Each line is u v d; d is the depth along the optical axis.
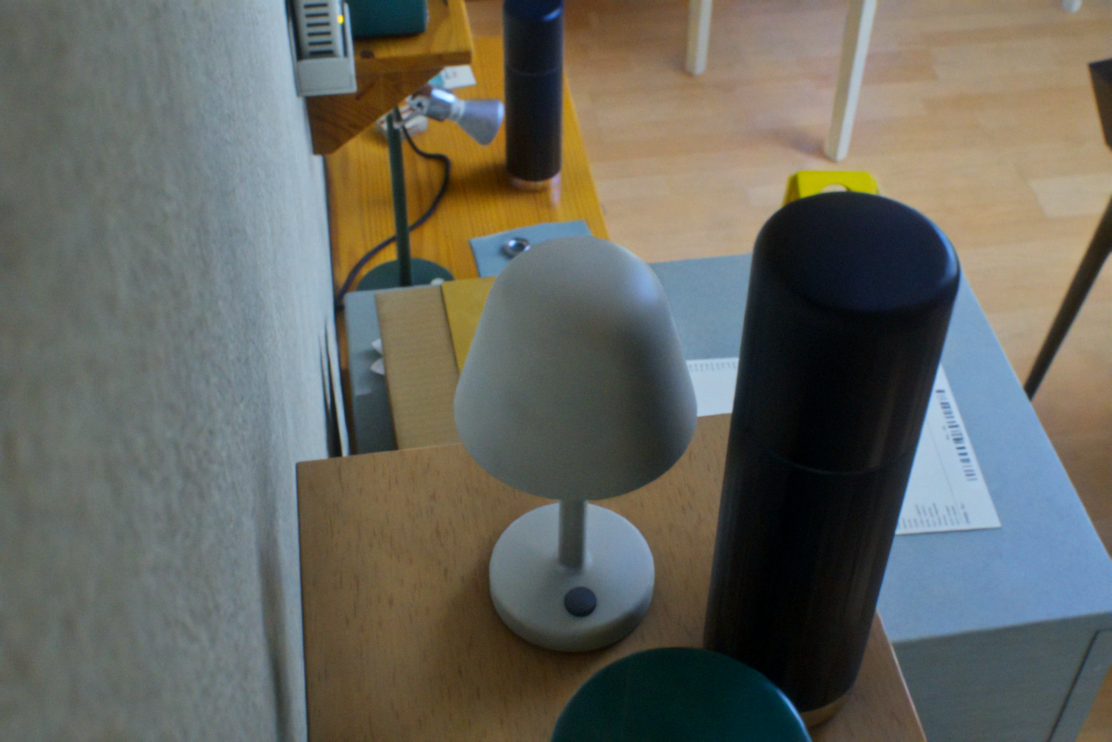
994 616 1.172
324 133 1.494
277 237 0.828
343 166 1.922
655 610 0.717
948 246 0.522
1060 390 2.798
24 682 0.195
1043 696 1.249
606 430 0.587
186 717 0.328
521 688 0.685
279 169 0.918
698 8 3.356
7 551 0.194
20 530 0.201
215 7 0.586
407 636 0.703
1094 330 2.914
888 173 3.246
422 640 0.702
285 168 0.991
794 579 0.592
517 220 1.855
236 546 0.462
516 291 0.582
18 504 0.202
